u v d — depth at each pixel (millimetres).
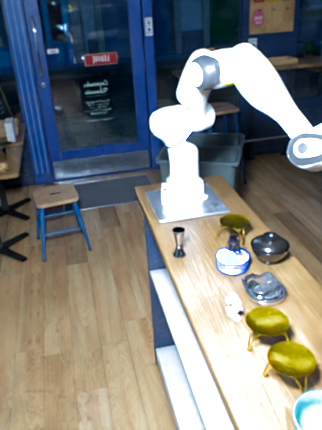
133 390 2306
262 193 4243
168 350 2376
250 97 1231
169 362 2302
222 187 1933
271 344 1109
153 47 4369
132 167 4894
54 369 2462
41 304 2970
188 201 1752
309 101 4954
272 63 4377
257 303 1241
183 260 1459
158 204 1806
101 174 4871
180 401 2085
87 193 4463
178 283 1352
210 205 1772
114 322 2773
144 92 4564
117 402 2246
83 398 2279
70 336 2685
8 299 3036
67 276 3235
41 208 3296
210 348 1110
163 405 2214
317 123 5132
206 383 1549
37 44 4098
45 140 4548
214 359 1078
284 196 4162
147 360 2482
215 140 3156
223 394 993
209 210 1735
